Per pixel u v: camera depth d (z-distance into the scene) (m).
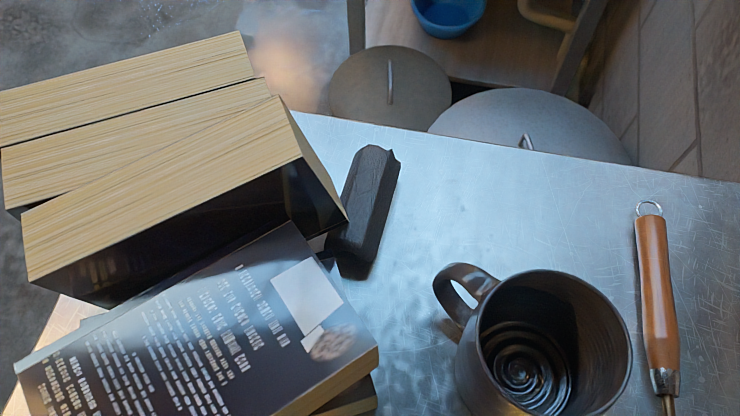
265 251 0.354
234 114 0.380
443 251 0.449
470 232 0.456
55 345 0.328
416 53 1.293
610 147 0.945
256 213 0.358
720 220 0.459
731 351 0.412
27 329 1.296
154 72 0.397
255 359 0.318
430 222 0.461
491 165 0.484
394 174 0.453
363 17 1.349
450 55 1.478
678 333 0.400
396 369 0.406
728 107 0.725
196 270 0.350
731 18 0.764
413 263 0.445
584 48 1.278
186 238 0.353
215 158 0.335
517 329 0.411
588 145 0.938
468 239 0.453
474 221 0.461
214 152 0.337
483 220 0.461
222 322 0.330
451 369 0.406
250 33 1.695
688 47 0.886
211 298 0.338
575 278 0.338
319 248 0.451
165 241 0.347
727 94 0.734
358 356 0.317
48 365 0.321
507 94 0.999
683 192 0.470
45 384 0.316
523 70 1.452
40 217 0.347
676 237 0.452
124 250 0.339
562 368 0.399
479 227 0.458
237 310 0.333
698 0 0.883
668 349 0.392
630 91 1.129
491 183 0.477
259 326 0.328
